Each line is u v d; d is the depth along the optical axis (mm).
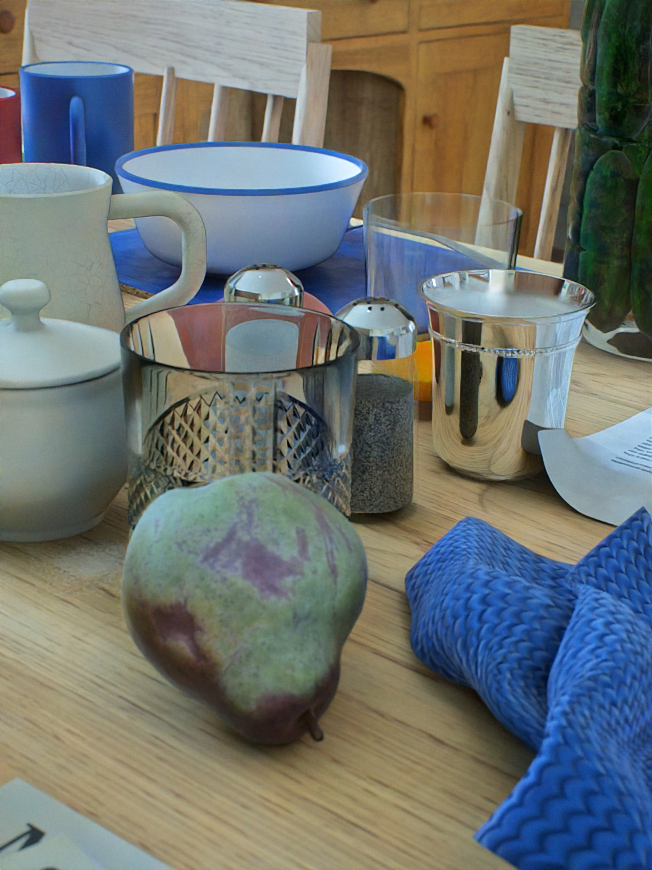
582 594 468
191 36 1443
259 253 886
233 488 456
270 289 624
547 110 1261
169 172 980
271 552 443
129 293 908
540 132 3443
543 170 3493
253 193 860
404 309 592
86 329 589
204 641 438
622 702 421
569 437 661
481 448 638
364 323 581
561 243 4199
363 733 463
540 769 382
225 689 439
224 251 884
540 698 449
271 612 439
